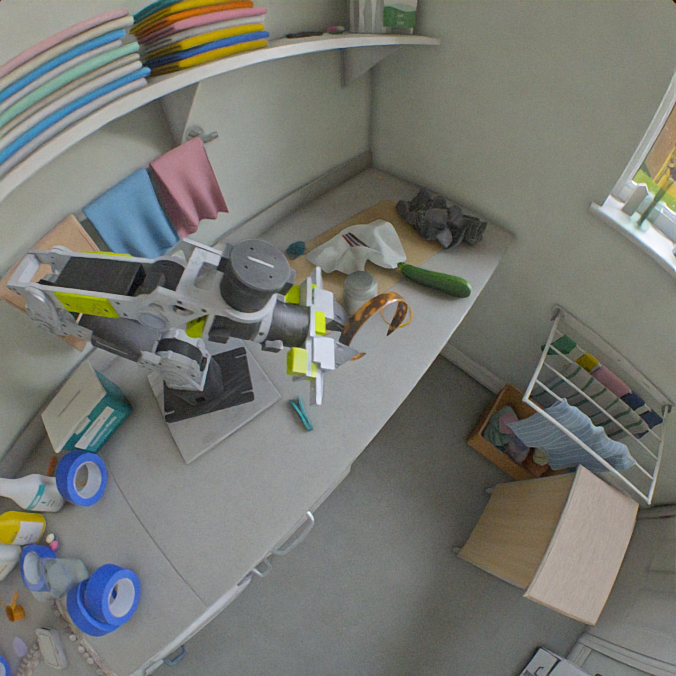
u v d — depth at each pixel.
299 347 0.373
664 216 0.485
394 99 0.729
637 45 0.191
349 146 0.869
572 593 0.471
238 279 0.239
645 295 0.572
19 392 0.435
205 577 0.408
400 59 0.602
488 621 0.915
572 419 0.697
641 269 0.543
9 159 0.152
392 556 1.128
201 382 0.496
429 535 1.164
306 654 0.894
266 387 0.580
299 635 0.945
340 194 0.915
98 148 0.346
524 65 0.417
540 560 0.549
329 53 0.545
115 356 0.634
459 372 1.560
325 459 0.519
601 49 0.260
